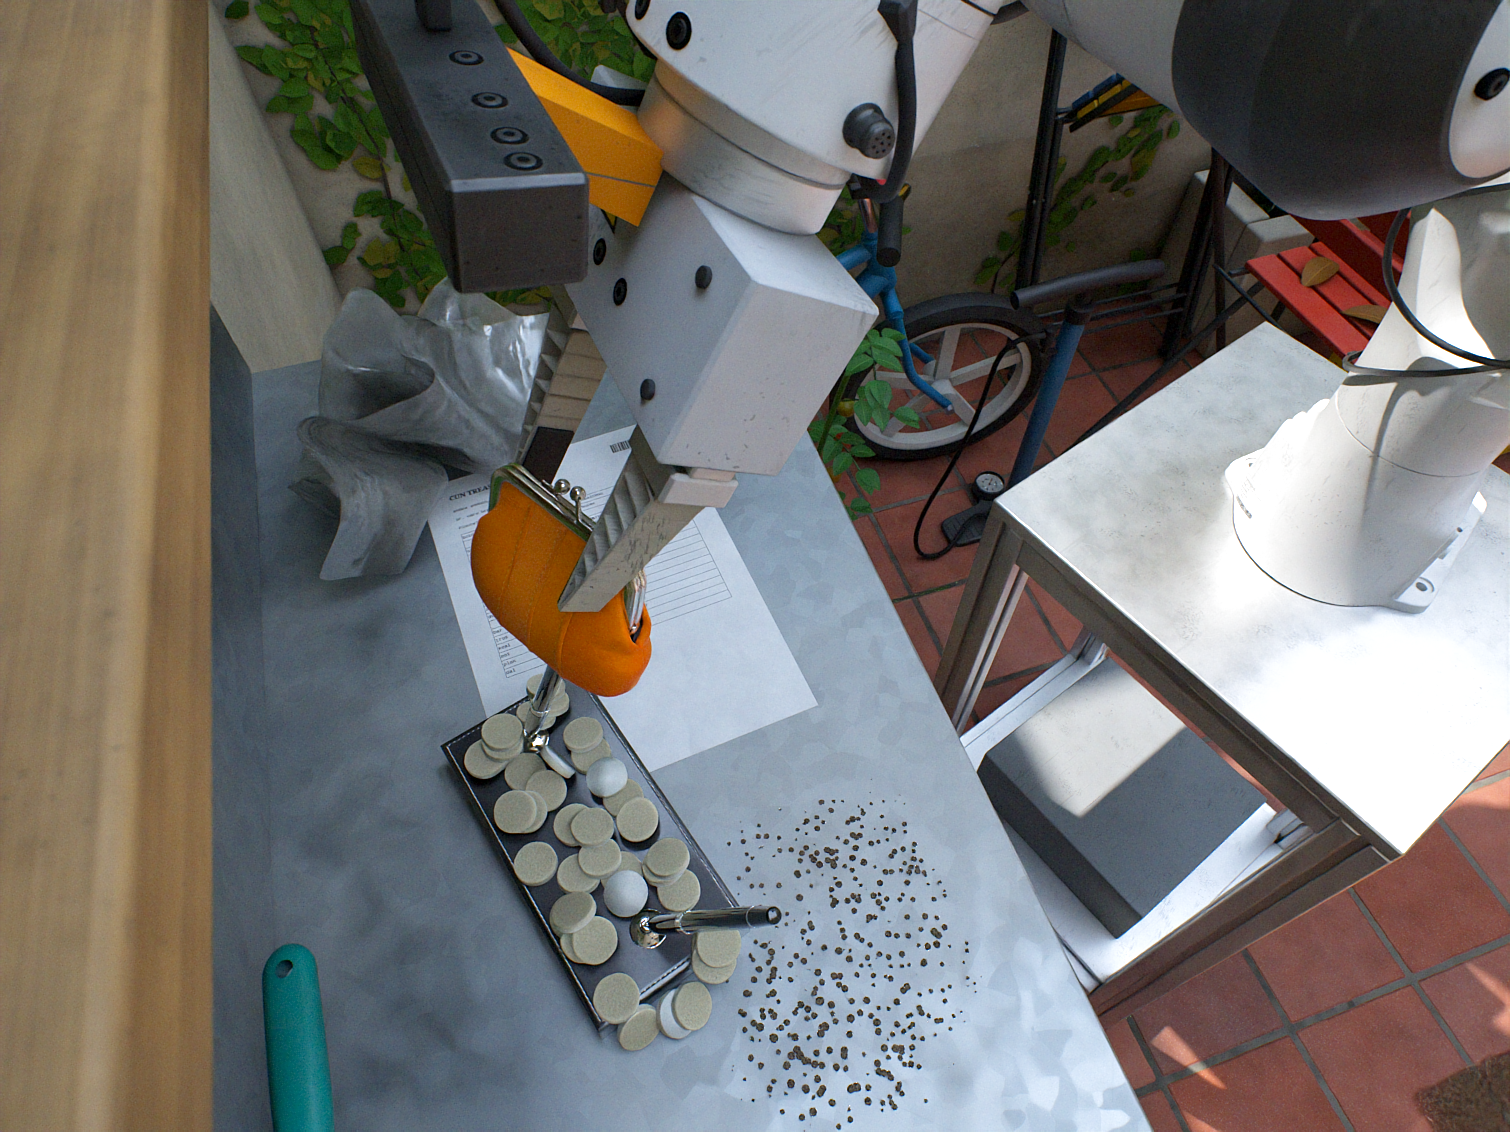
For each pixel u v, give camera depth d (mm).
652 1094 515
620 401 817
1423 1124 1221
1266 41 199
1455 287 592
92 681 98
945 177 1740
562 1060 524
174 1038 88
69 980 81
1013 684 1584
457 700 650
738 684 659
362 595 699
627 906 542
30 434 118
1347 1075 1253
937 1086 518
